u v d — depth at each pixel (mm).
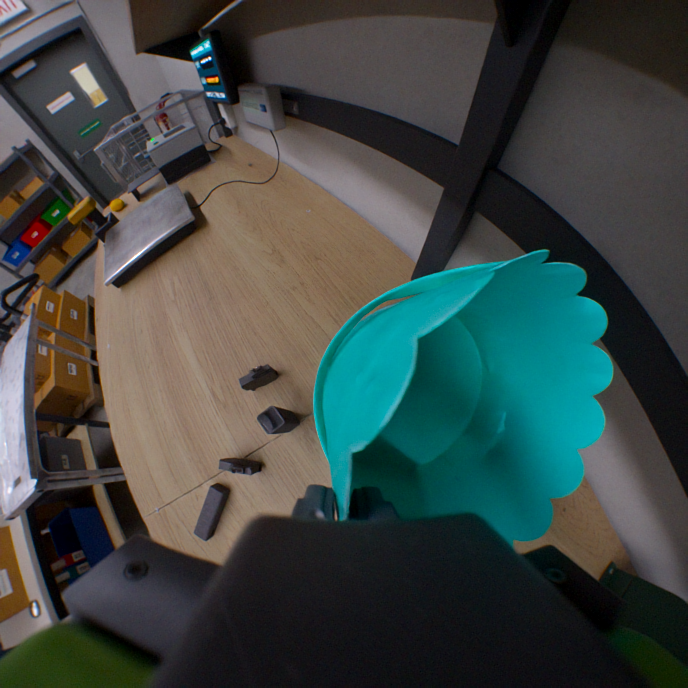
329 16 159
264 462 325
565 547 220
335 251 465
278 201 544
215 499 279
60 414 1004
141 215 509
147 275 484
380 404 62
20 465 284
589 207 133
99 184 1710
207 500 278
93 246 2017
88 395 1136
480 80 108
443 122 206
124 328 429
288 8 172
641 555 150
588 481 270
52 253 1536
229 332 408
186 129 532
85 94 873
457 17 89
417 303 95
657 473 133
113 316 446
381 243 469
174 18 175
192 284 457
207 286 452
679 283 81
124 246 461
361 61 204
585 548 208
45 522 623
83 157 1330
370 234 480
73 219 418
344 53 207
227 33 301
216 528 283
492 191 196
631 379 138
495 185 187
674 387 92
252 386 345
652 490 140
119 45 696
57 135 958
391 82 207
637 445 163
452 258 368
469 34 97
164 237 460
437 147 211
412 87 194
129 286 477
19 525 307
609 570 169
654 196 73
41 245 1328
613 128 72
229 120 685
